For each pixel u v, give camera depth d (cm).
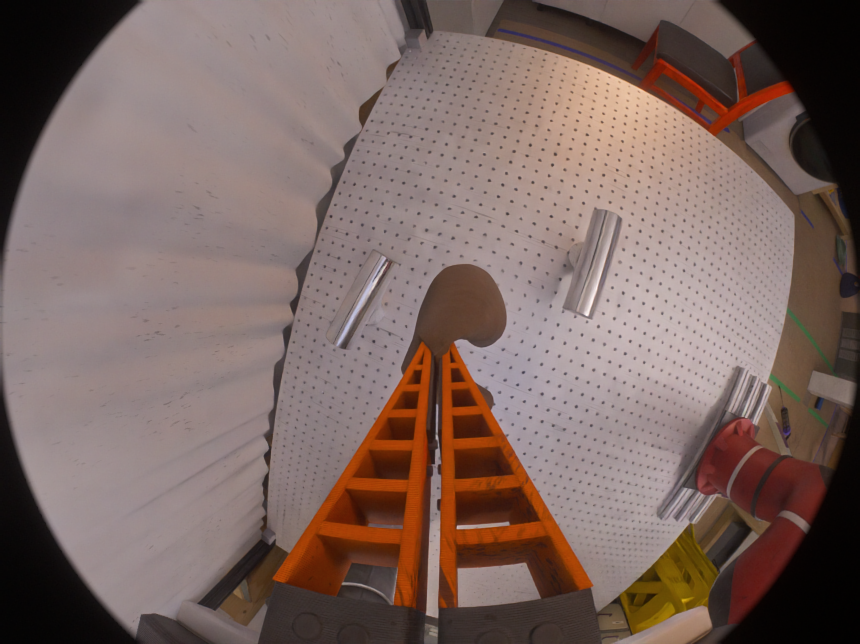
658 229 38.9
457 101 43.6
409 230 47.7
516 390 46.7
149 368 24.2
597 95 37.8
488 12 78.3
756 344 34.6
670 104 84.4
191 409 33.8
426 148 45.7
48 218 7.0
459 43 41.6
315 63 28.9
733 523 81.2
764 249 31.9
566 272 43.4
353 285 40.5
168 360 27.5
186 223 24.1
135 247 19.0
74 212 9.8
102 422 17.1
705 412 38.9
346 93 40.9
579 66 37.4
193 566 32.9
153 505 25.1
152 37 7.5
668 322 40.0
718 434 34.8
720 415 37.0
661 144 36.2
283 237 42.2
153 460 25.1
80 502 10.6
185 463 33.0
